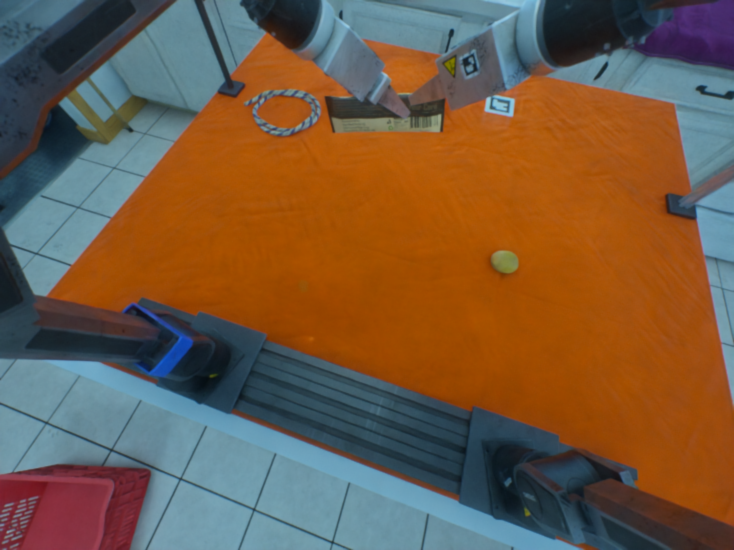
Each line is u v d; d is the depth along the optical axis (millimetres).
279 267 643
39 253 1573
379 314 602
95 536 1074
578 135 833
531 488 330
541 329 594
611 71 1080
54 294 608
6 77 149
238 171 756
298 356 525
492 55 231
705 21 928
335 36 307
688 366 568
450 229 692
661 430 520
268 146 795
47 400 1274
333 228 688
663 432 519
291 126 830
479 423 479
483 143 814
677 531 206
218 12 1279
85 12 163
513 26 225
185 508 1124
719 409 537
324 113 855
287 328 586
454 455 464
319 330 586
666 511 227
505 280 639
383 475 488
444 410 492
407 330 589
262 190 732
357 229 688
